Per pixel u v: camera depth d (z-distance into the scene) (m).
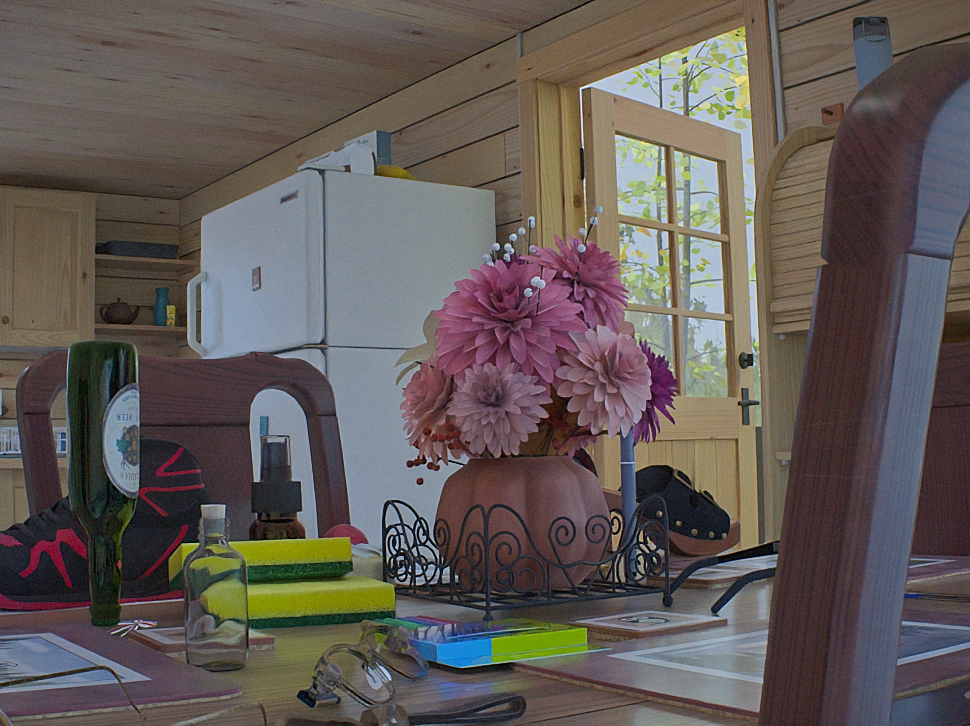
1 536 1.034
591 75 3.616
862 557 0.365
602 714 0.586
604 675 0.663
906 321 0.355
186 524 1.126
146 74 4.033
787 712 0.384
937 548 1.489
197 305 5.805
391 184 3.520
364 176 3.469
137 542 1.096
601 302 0.972
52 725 0.569
